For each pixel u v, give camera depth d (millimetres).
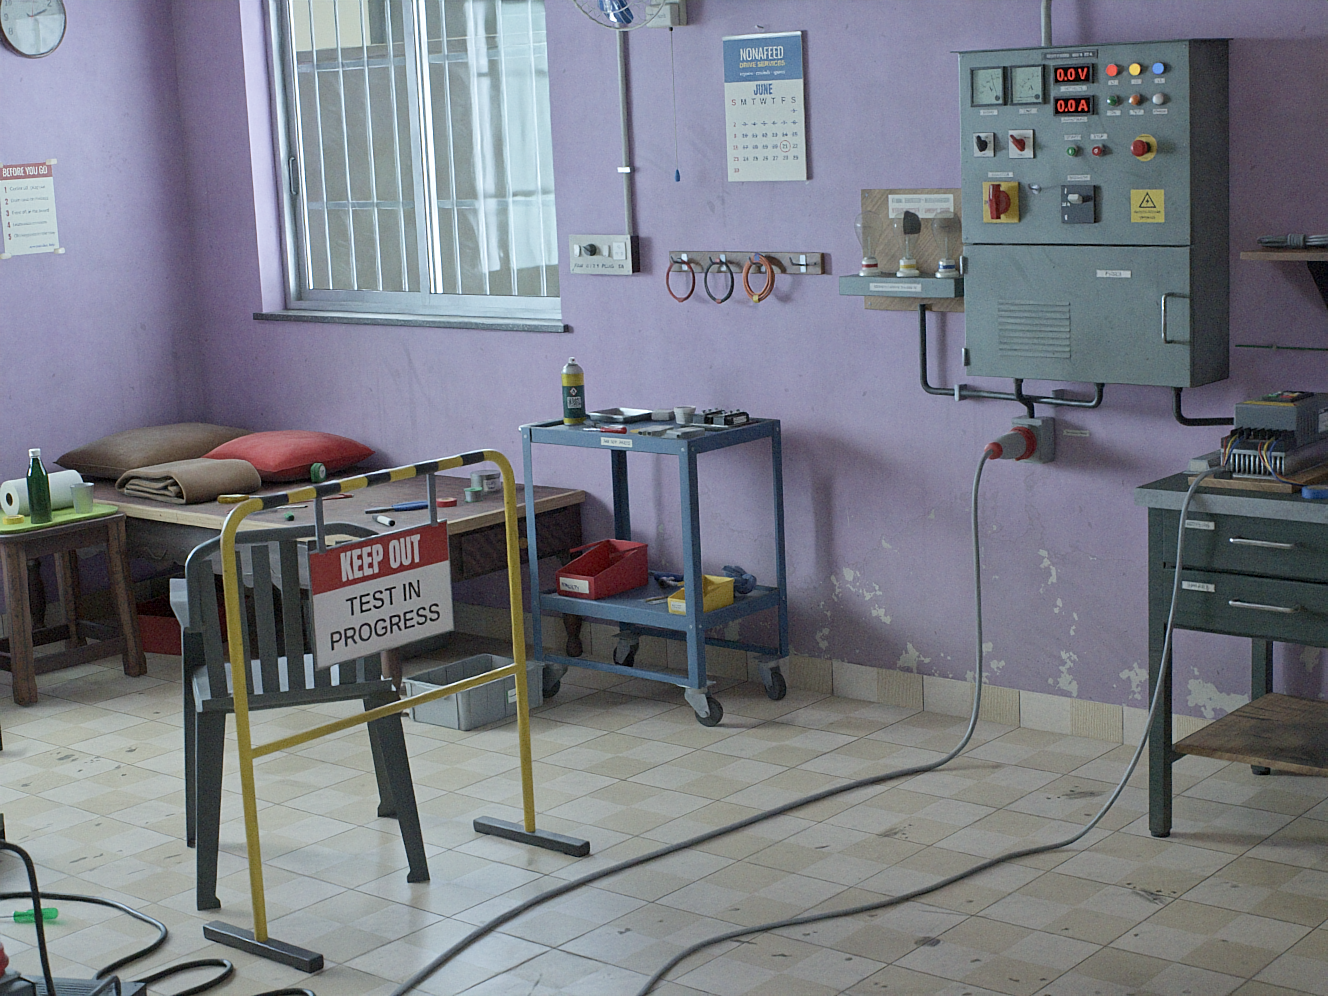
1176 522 4659
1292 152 4989
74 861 5004
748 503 6208
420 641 6780
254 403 7558
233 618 4262
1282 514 4489
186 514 6508
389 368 7082
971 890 4573
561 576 6154
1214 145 5025
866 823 5027
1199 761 5366
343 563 4485
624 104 6231
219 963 4342
